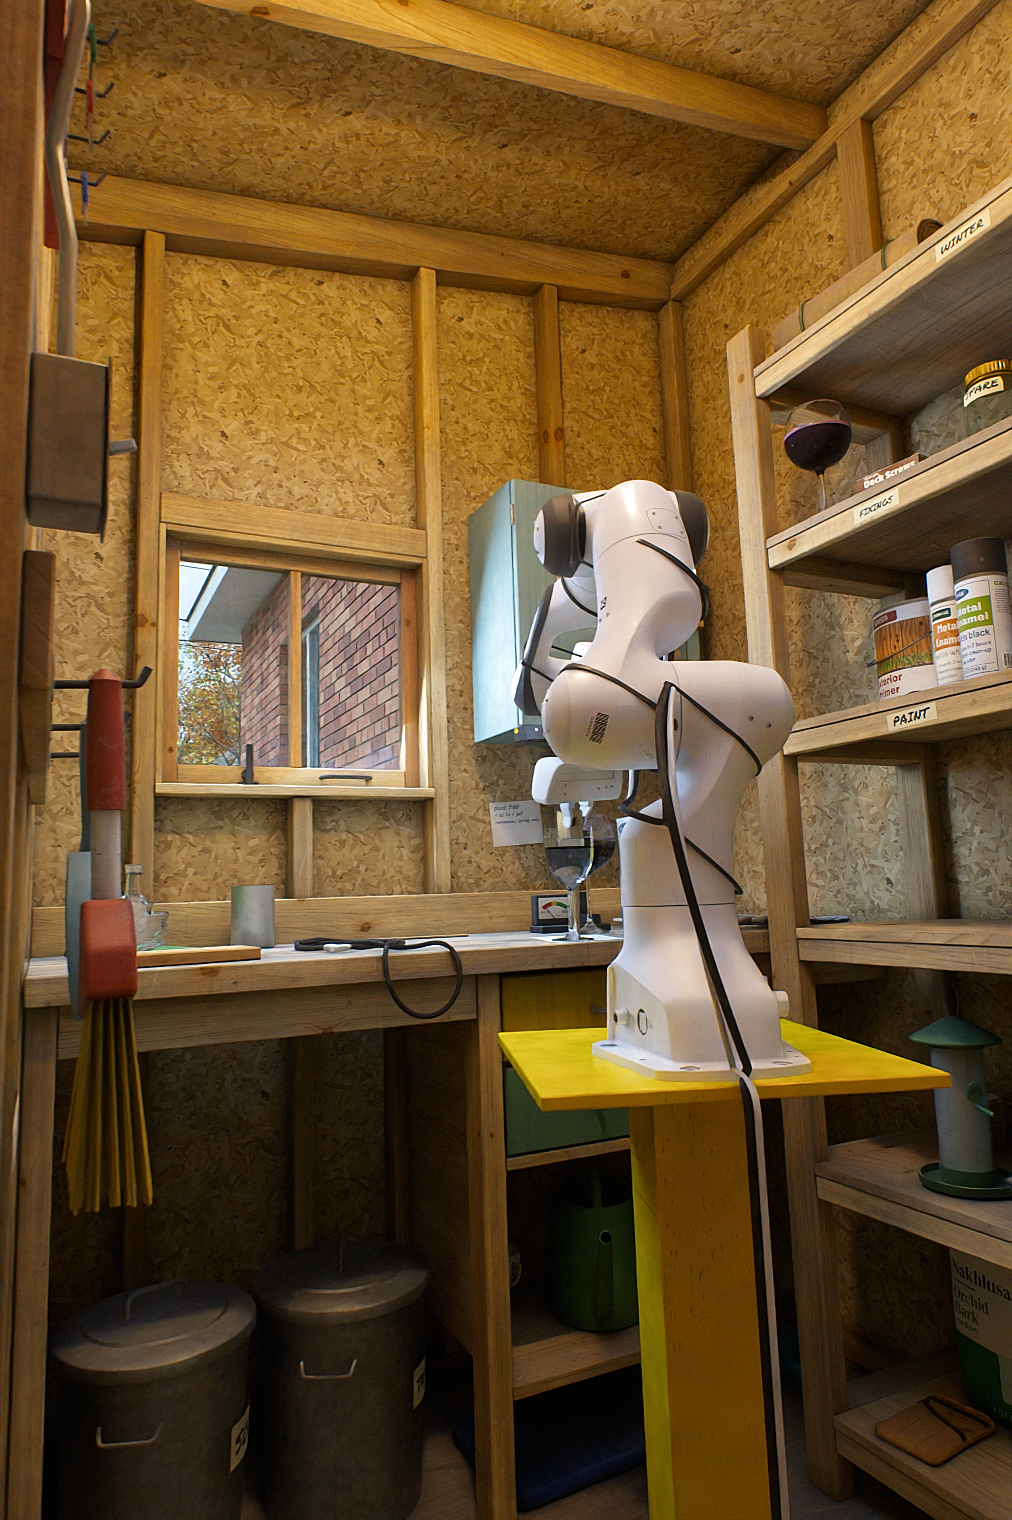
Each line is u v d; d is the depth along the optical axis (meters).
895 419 1.823
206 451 1.936
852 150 1.919
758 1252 0.695
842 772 1.940
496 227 2.262
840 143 1.949
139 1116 0.662
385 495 2.102
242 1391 1.344
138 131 1.795
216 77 1.704
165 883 1.783
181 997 1.255
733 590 2.269
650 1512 0.885
